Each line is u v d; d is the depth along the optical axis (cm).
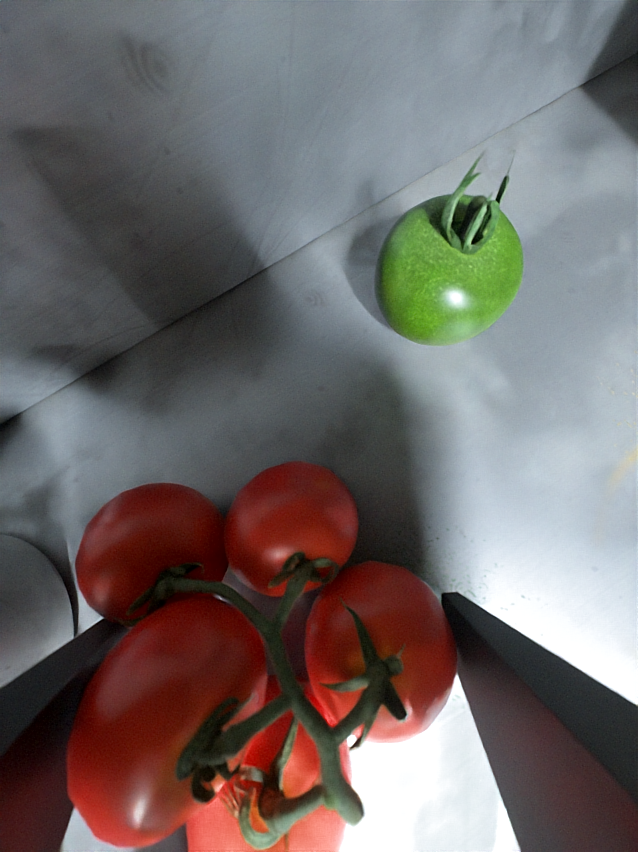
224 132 8.2
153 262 10.2
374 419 11.3
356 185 12.0
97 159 7.3
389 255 8.8
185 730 5.1
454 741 8.8
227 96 7.6
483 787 8.5
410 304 8.7
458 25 9.1
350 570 8.4
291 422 11.5
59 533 11.4
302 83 8.2
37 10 5.3
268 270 13.3
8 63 5.6
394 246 8.7
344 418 11.4
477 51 10.0
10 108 6.0
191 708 5.2
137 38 6.1
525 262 12.2
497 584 9.6
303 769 6.7
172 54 6.6
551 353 11.2
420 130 11.4
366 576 7.9
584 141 13.3
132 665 5.5
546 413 10.7
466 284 8.1
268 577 7.5
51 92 6.1
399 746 8.9
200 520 8.2
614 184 12.6
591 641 9.0
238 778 6.4
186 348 12.7
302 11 7.1
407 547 10.1
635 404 10.5
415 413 11.2
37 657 8.9
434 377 11.4
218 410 11.9
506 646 6.5
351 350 12.0
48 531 11.4
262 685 6.4
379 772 8.8
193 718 5.2
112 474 11.7
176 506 8.1
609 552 9.5
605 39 12.4
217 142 8.3
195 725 5.2
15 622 8.6
